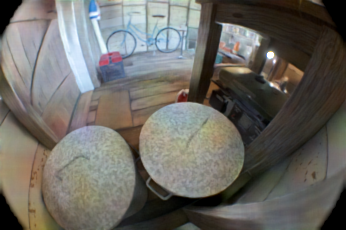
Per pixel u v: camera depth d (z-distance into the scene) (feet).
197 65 1.840
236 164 0.876
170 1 5.869
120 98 3.653
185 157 0.889
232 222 0.317
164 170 0.832
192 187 0.743
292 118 0.648
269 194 0.675
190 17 7.559
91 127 1.086
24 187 0.353
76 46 2.660
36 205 0.387
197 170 0.823
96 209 0.519
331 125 0.386
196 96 2.198
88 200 0.540
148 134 1.080
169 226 1.243
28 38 0.735
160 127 1.127
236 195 1.435
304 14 0.225
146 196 1.590
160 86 4.373
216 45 1.525
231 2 0.787
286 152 1.108
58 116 2.071
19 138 0.513
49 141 0.974
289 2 0.264
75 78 3.274
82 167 0.698
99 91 4.007
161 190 1.807
